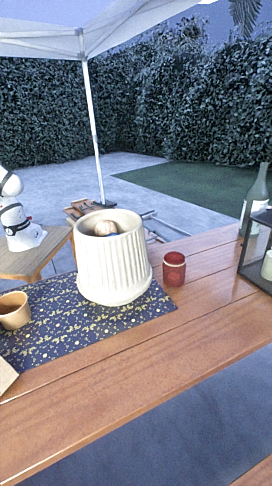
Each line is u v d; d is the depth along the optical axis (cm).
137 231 55.5
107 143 772.1
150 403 42.5
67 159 694.9
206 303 63.0
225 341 52.5
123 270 56.1
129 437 98.1
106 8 201.8
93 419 40.7
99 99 702.5
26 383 47.1
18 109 563.8
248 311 59.7
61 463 92.1
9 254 109.6
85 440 38.7
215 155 546.1
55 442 38.2
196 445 94.3
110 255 53.5
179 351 51.1
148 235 207.2
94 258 54.6
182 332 55.4
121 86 704.1
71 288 71.7
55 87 621.5
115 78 690.1
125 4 184.0
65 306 65.0
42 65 590.6
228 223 269.0
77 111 647.0
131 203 348.4
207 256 82.7
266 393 109.5
